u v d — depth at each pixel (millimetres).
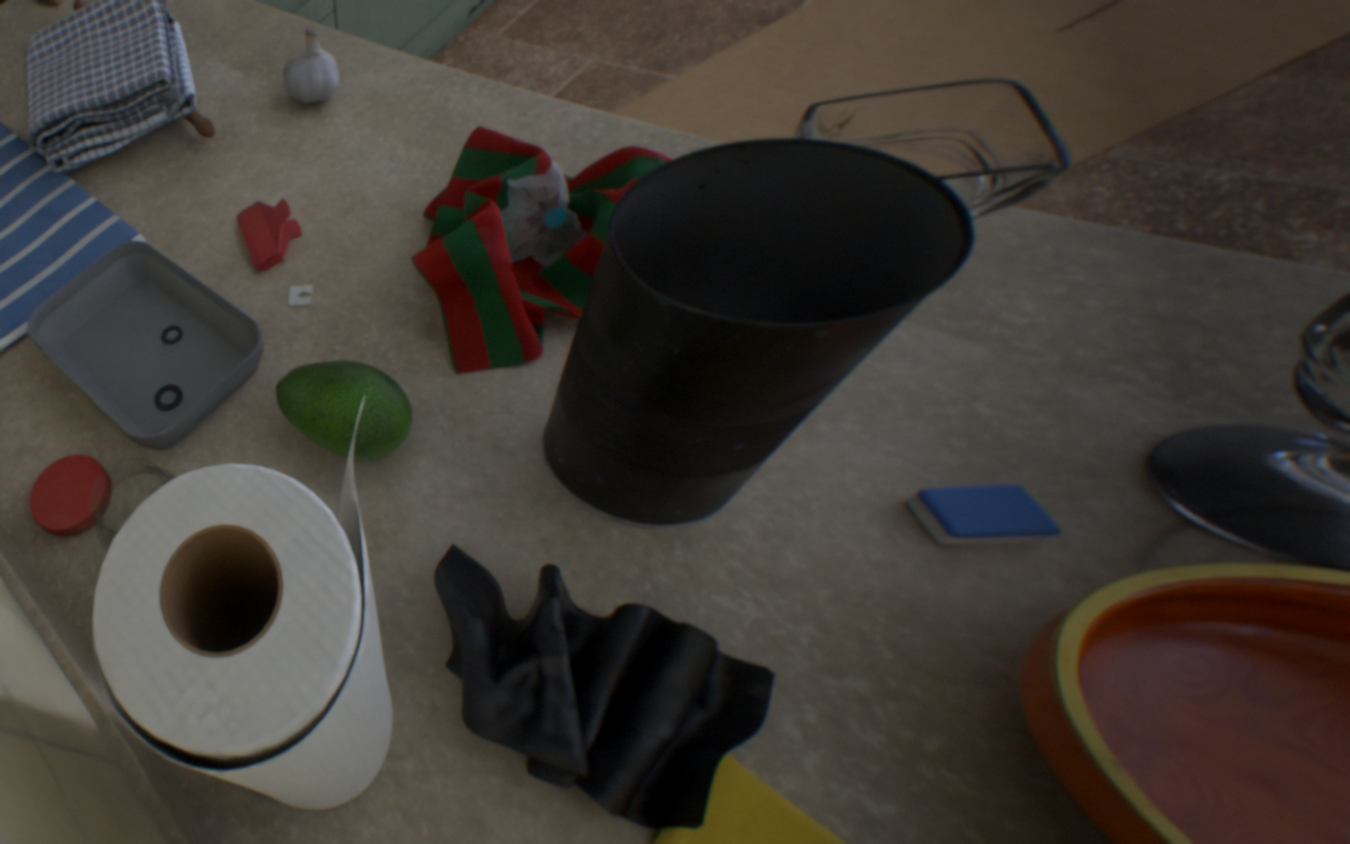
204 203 694
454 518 454
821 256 337
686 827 331
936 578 389
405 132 678
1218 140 1473
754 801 351
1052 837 336
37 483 532
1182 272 450
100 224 694
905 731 360
